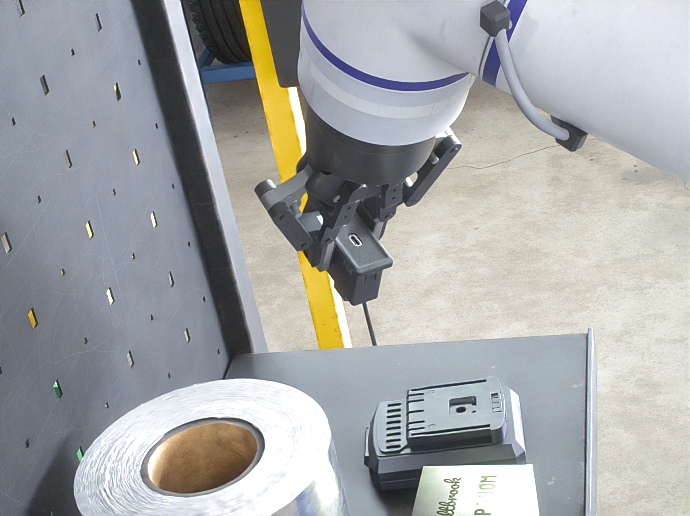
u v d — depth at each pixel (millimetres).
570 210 3144
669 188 3149
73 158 848
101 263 878
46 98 817
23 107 786
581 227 3067
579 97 609
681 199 3095
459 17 610
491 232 3121
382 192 826
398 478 926
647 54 586
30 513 757
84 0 883
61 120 835
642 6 585
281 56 1872
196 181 1043
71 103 851
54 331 804
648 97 593
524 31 600
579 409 976
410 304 2915
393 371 1059
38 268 789
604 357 2621
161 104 1007
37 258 789
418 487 855
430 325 2829
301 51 710
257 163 3678
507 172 3366
